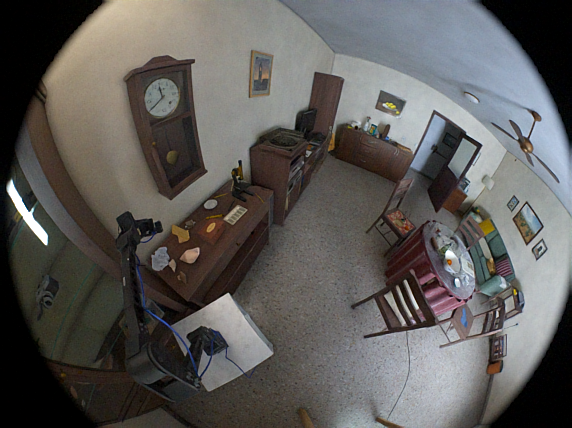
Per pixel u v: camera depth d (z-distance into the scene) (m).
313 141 2.432
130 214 0.385
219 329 0.593
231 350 0.536
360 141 3.209
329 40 1.541
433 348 1.043
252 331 0.616
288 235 2.045
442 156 3.433
